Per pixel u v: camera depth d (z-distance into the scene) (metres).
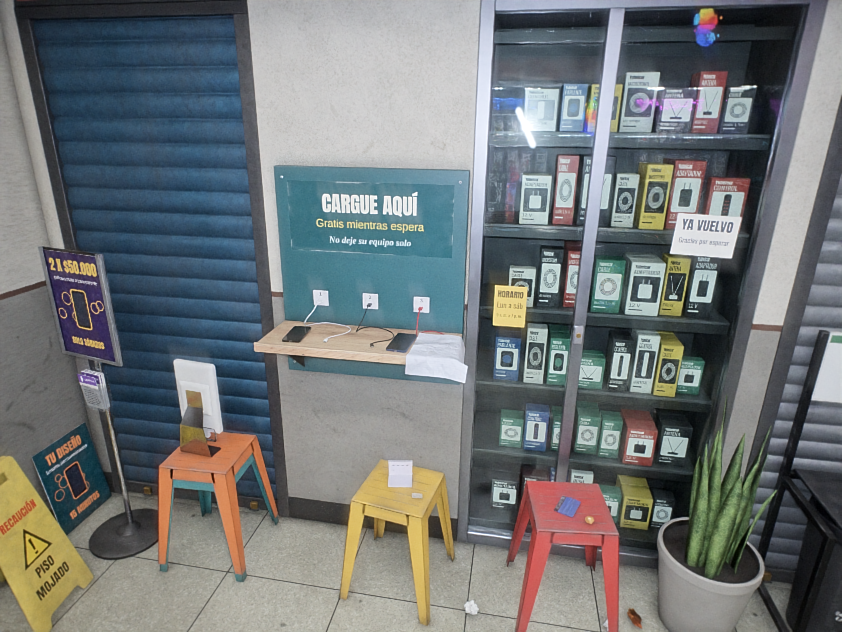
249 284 2.213
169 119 2.049
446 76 1.796
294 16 1.820
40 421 2.316
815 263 1.779
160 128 2.053
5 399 2.146
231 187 2.084
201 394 2.119
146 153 2.097
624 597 2.141
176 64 1.972
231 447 2.238
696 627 1.893
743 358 1.923
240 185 2.072
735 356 1.925
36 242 2.234
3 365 2.127
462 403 2.189
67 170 2.187
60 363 2.398
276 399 2.345
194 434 2.148
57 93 2.096
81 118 2.112
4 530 1.879
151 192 2.156
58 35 2.009
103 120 2.092
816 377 1.870
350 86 1.862
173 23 1.917
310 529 2.482
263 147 1.988
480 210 1.920
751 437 2.013
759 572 1.827
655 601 2.124
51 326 2.337
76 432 2.509
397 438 2.298
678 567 1.853
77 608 2.060
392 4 1.754
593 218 1.859
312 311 2.040
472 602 2.062
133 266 2.274
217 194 2.109
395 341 1.933
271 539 2.418
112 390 2.516
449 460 2.286
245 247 2.152
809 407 1.961
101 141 2.128
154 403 2.503
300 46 1.848
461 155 1.870
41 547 2.000
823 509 1.979
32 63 2.043
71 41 2.019
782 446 2.021
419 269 1.991
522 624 1.951
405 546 2.388
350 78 1.853
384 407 2.259
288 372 2.288
